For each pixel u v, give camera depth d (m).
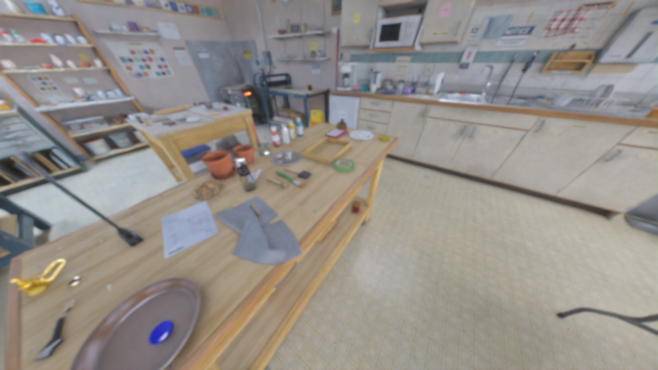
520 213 1.732
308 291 0.964
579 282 1.207
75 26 2.336
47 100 2.357
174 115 1.872
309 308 1.107
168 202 0.680
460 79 2.098
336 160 0.897
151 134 1.452
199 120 1.690
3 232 1.172
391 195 1.984
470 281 1.223
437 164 2.259
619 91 1.553
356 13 2.084
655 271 1.259
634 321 0.843
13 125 1.938
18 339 0.351
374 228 1.610
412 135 2.241
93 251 0.511
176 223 0.592
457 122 1.900
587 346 0.945
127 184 2.238
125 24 2.653
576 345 0.949
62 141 2.576
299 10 2.711
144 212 0.638
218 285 0.429
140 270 0.463
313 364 0.906
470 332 1.000
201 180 0.800
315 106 3.542
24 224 1.428
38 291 0.419
